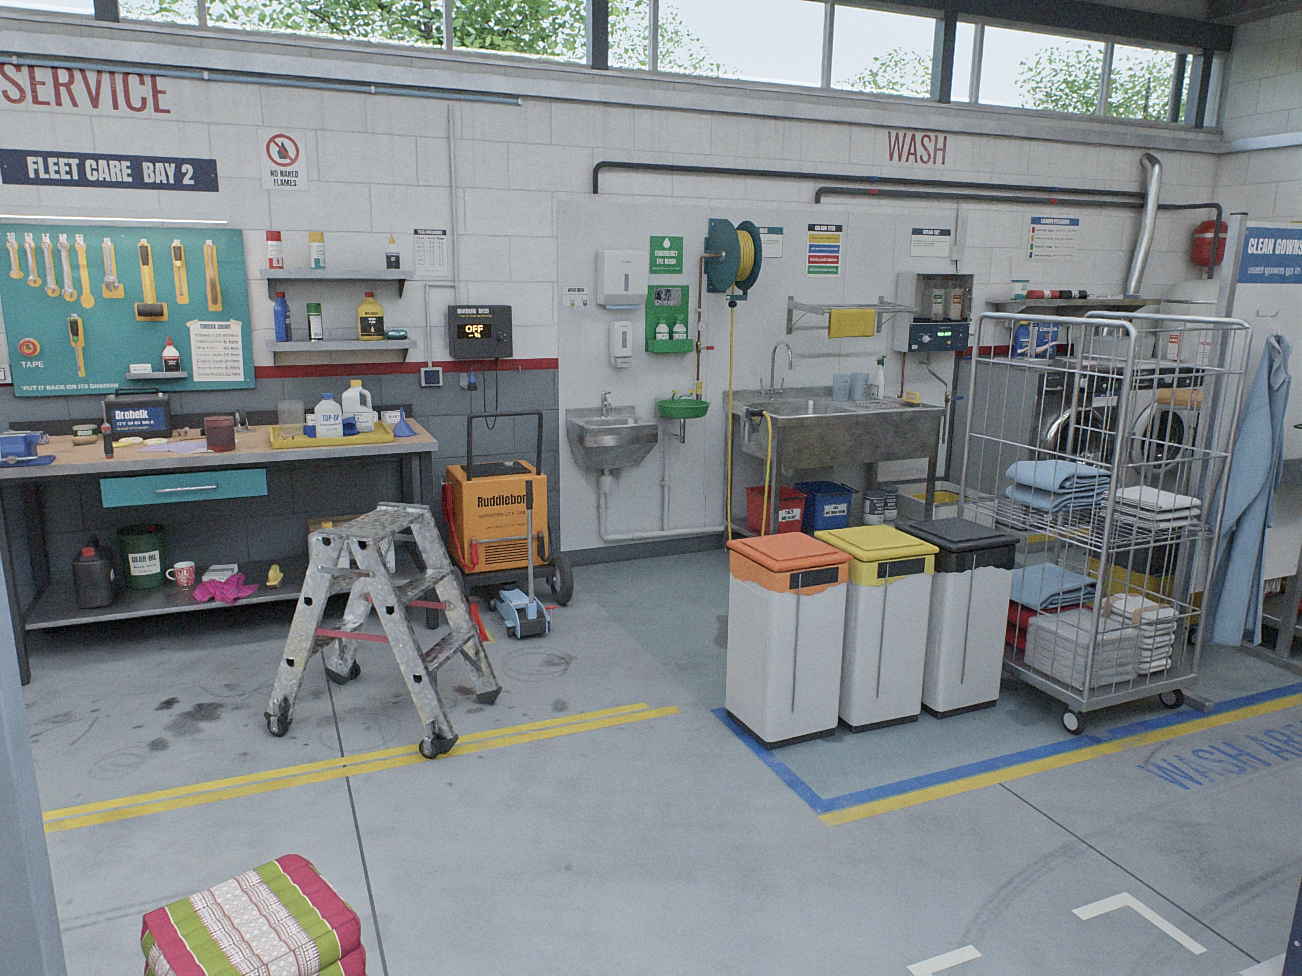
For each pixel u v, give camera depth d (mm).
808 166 5237
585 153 4729
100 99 3886
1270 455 3410
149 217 3834
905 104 5393
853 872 2597
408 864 2609
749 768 3131
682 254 5050
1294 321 3539
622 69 4753
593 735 3340
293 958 1830
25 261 3883
